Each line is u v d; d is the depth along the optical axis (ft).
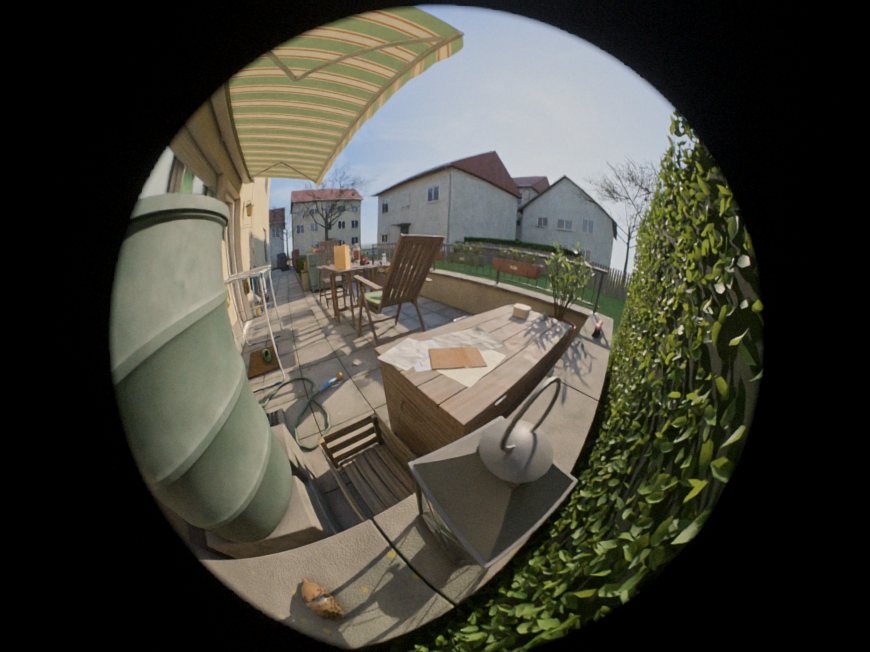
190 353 0.480
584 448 2.687
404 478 2.620
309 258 12.067
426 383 2.145
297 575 0.358
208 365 0.628
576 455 1.377
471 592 0.464
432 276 11.035
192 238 0.394
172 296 0.330
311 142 4.071
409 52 0.967
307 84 1.241
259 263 12.673
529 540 1.419
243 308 7.848
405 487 2.509
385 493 2.339
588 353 3.141
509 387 2.099
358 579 0.497
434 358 2.575
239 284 7.313
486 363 2.524
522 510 0.421
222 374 0.763
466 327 3.543
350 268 6.890
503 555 0.335
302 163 5.557
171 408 0.289
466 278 9.230
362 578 0.512
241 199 5.546
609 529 0.502
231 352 0.938
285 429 2.008
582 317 5.676
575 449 1.441
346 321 8.371
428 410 2.128
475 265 8.279
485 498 0.460
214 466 0.481
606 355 3.061
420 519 0.998
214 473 0.459
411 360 2.535
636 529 0.252
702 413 0.292
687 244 0.558
